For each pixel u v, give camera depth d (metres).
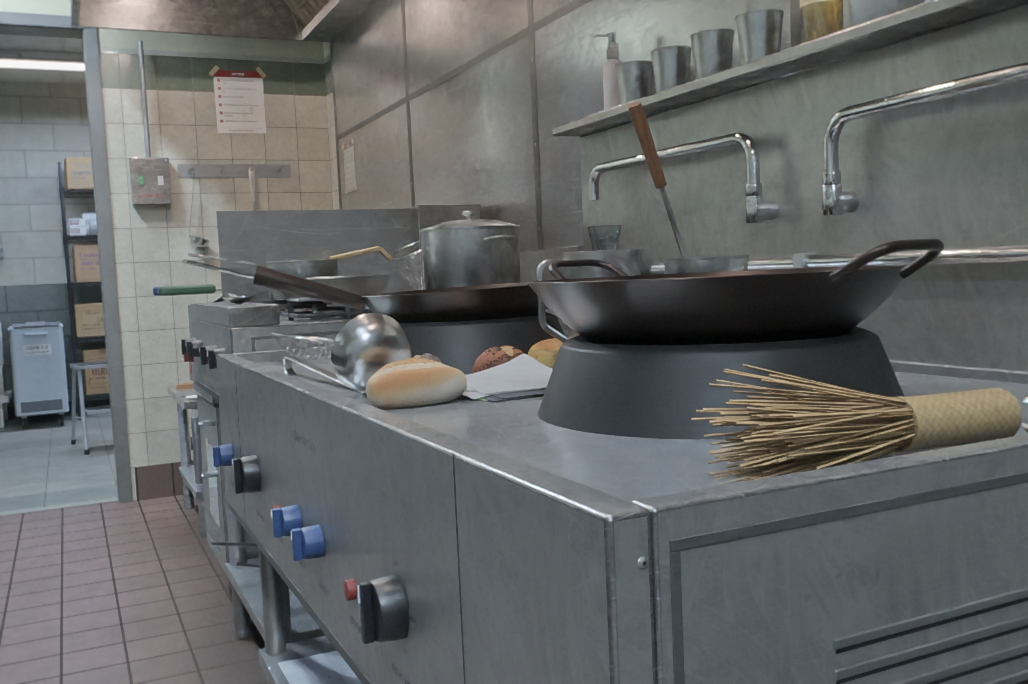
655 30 2.003
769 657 0.580
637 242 2.011
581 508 0.553
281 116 4.408
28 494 4.453
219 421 2.533
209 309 2.152
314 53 4.459
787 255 1.599
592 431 0.908
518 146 2.632
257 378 1.481
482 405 1.130
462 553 0.731
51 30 4.019
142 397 4.209
